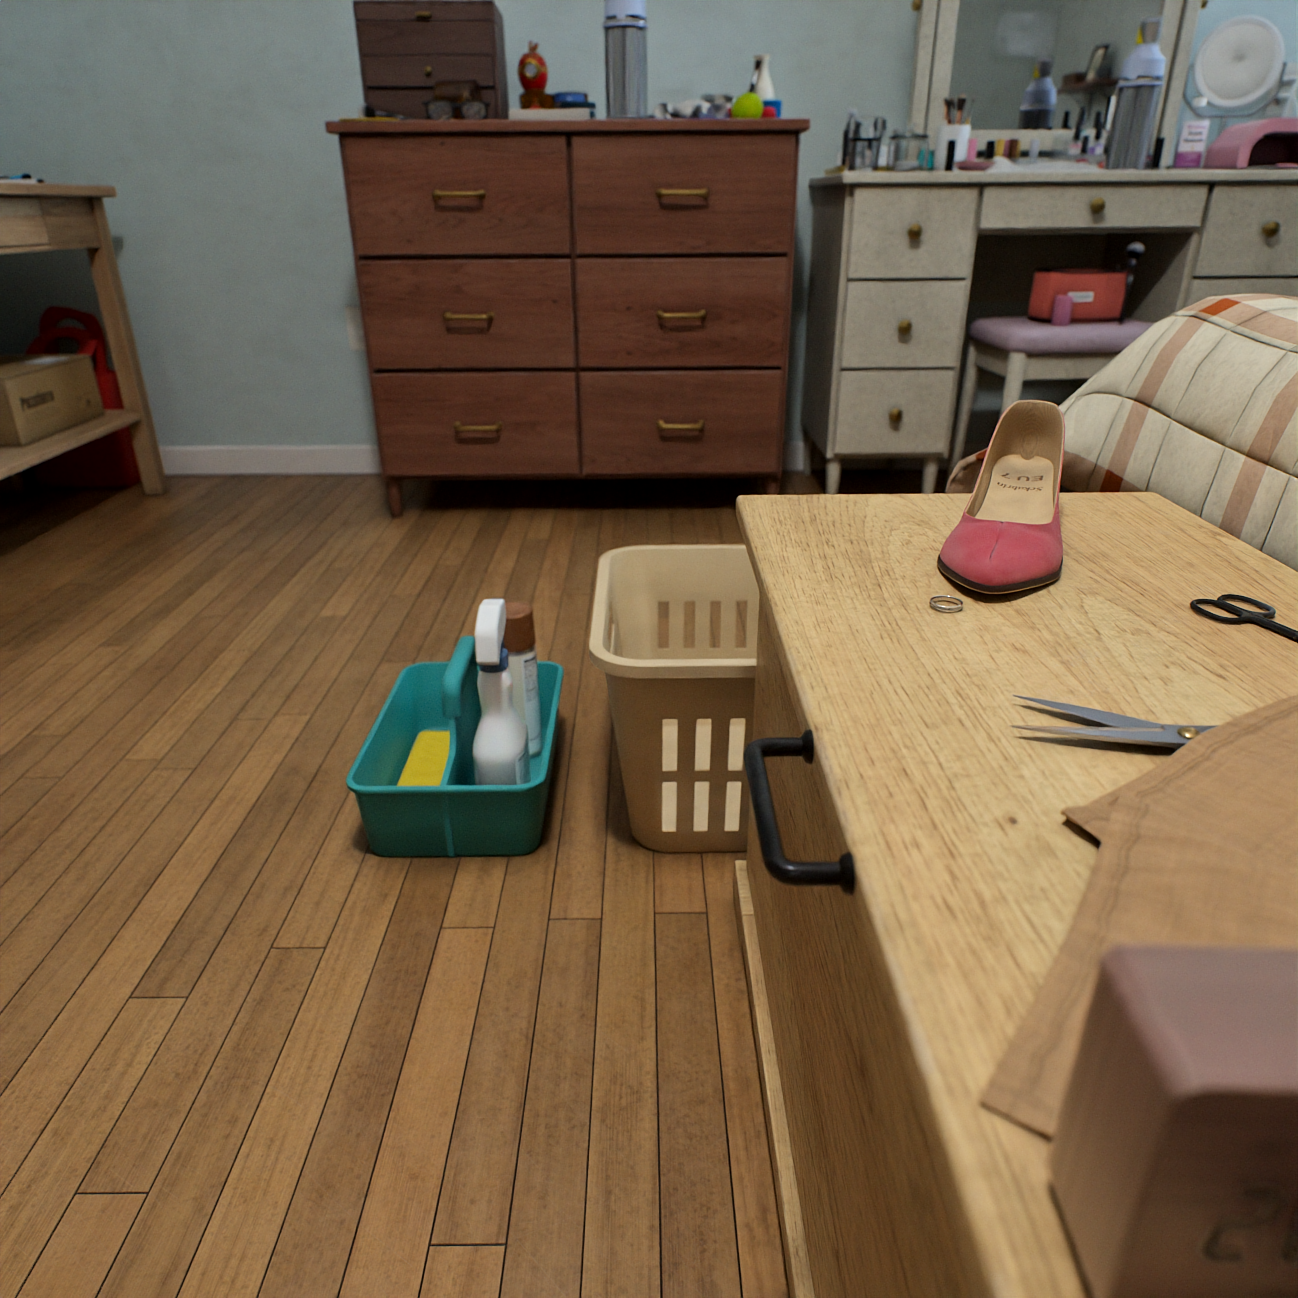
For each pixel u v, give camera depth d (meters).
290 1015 0.900
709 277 2.080
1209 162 2.174
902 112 2.364
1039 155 2.407
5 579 1.969
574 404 2.196
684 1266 0.685
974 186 2.024
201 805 1.218
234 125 2.367
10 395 2.060
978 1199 0.248
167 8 2.262
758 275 2.079
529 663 1.251
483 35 2.039
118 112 2.353
